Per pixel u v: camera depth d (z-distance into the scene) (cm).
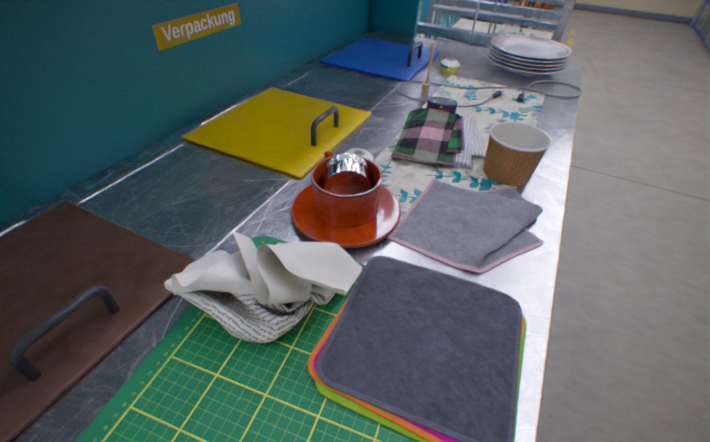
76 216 48.1
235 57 74.1
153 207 51.1
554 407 118.1
